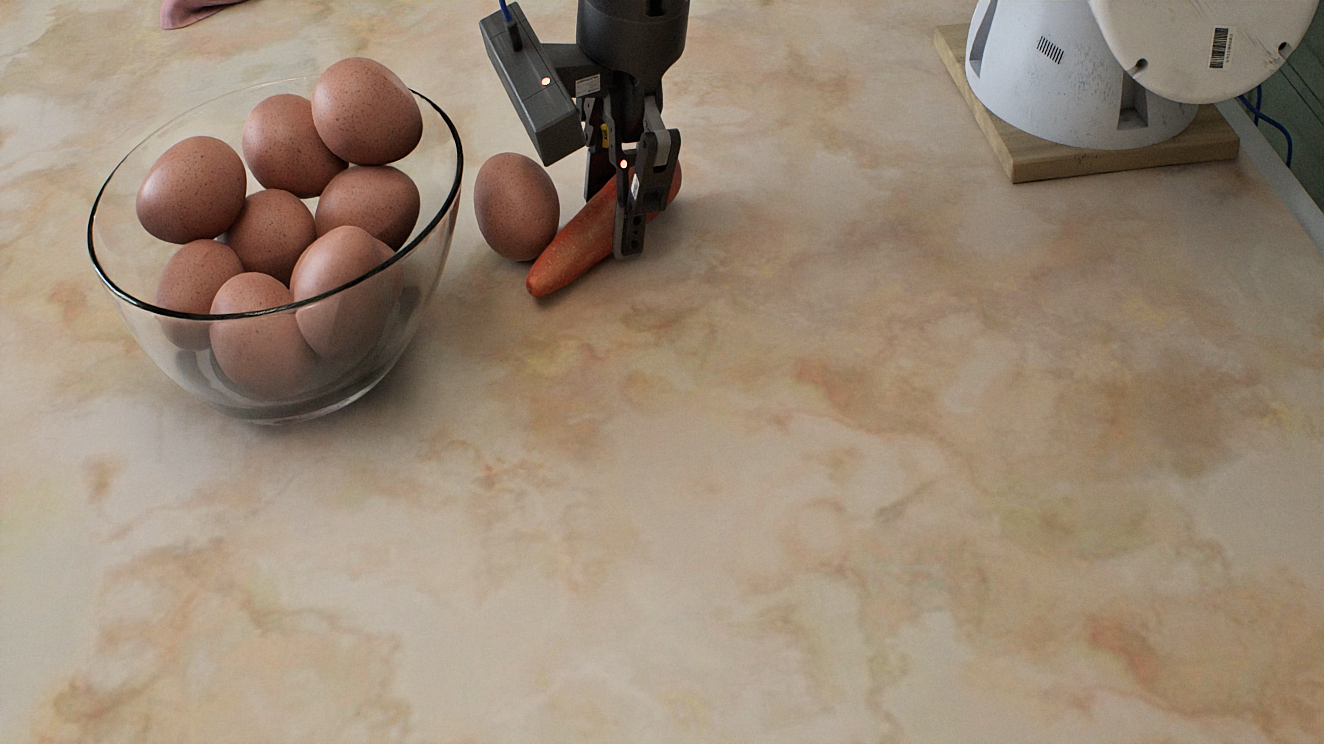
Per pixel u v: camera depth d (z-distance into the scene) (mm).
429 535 862
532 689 777
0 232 1125
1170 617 789
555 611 816
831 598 814
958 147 1141
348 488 894
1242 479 863
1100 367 944
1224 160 1118
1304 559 812
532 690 777
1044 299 998
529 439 919
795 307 1002
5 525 881
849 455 896
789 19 1304
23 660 800
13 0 1450
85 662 798
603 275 1038
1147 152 1103
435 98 1231
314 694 779
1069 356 953
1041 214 1071
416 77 1259
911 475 880
